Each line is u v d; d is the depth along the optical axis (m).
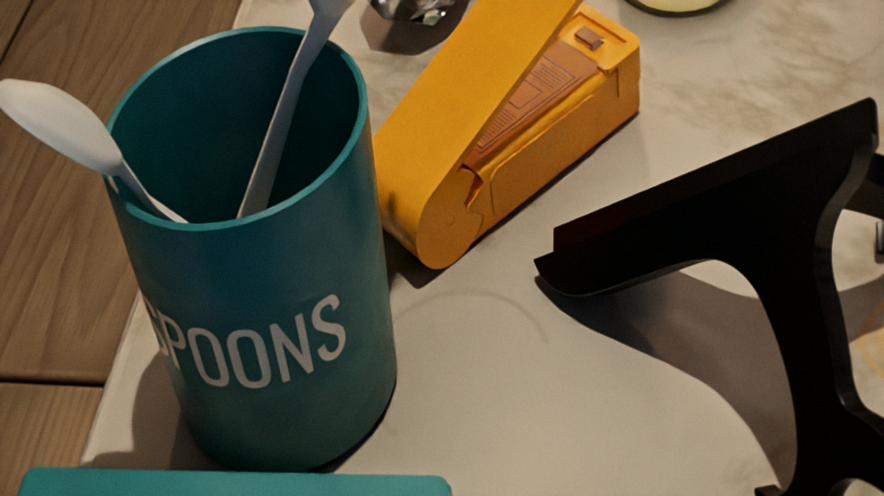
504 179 0.524
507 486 0.456
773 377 0.471
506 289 0.513
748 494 0.442
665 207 0.460
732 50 0.586
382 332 0.466
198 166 0.482
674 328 0.491
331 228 0.420
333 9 0.440
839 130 0.419
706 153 0.547
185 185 0.480
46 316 0.978
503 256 0.524
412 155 0.512
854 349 0.474
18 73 1.175
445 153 0.507
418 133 0.516
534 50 0.510
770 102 0.562
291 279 0.419
